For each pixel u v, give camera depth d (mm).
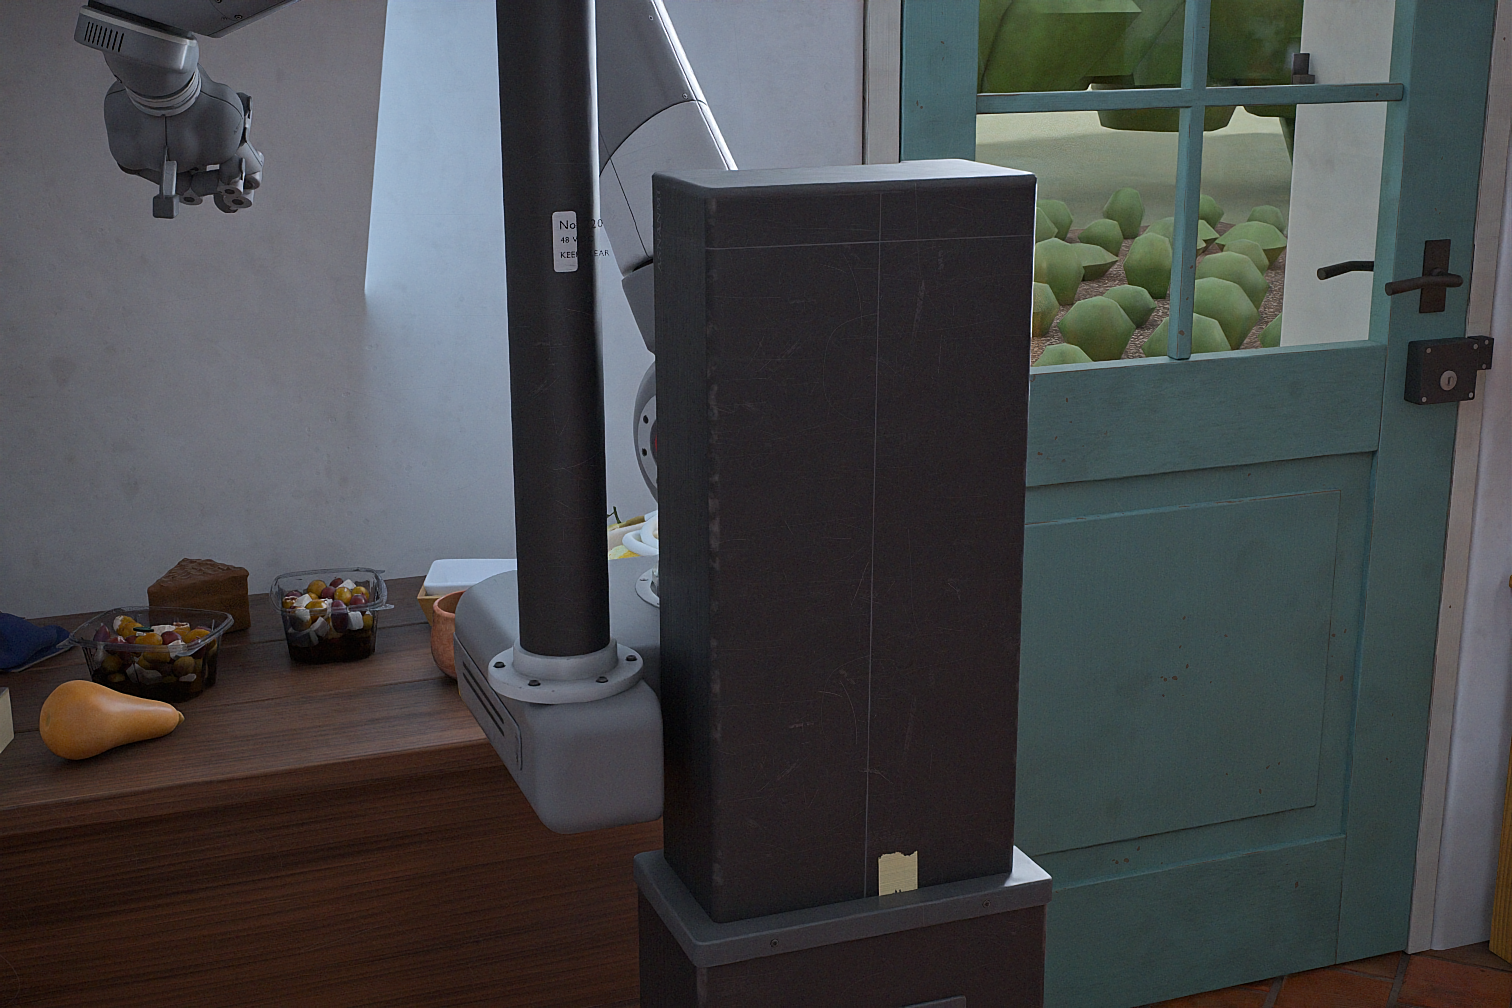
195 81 1585
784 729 1089
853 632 1089
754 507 1049
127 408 2083
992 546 1107
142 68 1512
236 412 2125
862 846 1126
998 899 1148
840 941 1116
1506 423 2763
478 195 2161
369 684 1827
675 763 1147
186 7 1440
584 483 1074
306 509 2179
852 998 1131
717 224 1002
